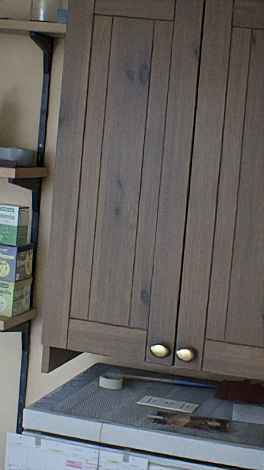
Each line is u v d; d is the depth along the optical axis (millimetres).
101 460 2148
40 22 2611
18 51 2808
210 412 2303
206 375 2718
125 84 2371
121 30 2368
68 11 2394
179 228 2352
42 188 2808
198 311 2349
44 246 2813
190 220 2345
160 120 2354
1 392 2862
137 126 2368
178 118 2342
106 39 2377
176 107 2342
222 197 2327
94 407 2241
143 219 2374
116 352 2401
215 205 2329
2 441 2868
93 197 2401
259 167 2304
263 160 2301
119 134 2379
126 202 2382
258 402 2413
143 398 2356
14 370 2850
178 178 2348
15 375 2850
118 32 2370
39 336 2828
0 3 2815
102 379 2426
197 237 2343
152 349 2352
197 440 2100
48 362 2465
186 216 2355
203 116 2328
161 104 2352
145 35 2354
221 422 2221
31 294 2815
